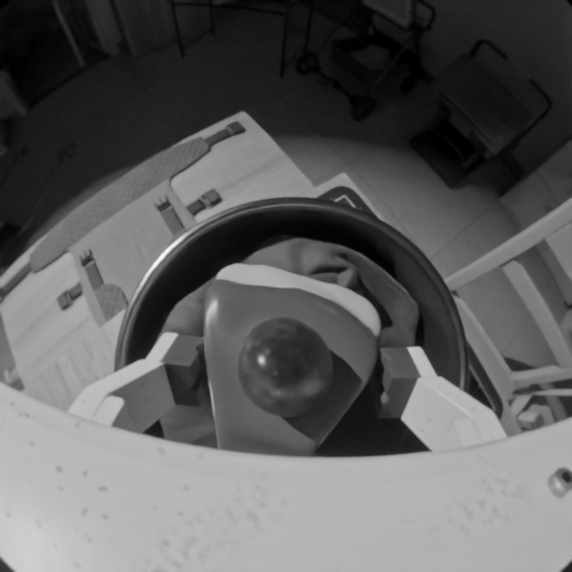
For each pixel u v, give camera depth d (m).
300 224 0.225
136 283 0.637
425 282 0.201
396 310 0.222
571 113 0.821
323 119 1.380
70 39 1.180
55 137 1.274
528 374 0.596
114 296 0.619
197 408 0.170
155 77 1.426
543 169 0.955
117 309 0.612
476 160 1.242
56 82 1.432
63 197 1.171
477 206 1.321
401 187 1.300
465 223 1.283
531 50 0.786
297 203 0.197
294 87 1.441
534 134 1.125
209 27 1.595
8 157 1.228
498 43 0.927
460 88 0.890
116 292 0.622
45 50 1.613
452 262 1.218
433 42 1.278
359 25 1.616
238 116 0.796
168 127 1.309
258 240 0.245
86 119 1.315
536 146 1.160
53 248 0.643
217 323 0.083
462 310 0.679
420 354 0.084
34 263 0.626
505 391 0.627
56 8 0.864
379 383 0.088
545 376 0.532
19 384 0.735
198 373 0.086
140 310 0.175
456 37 1.120
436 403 0.068
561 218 0.354
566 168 0.831
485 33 0.945
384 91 1.500
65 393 0.307
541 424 0.571
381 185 1.292
